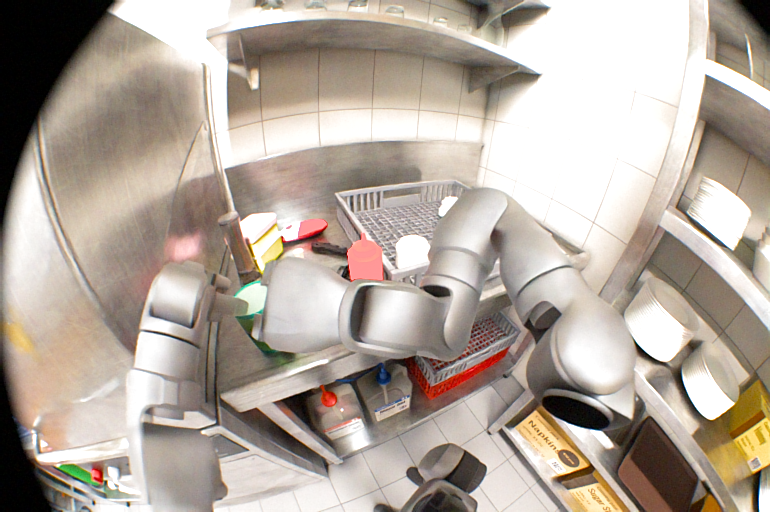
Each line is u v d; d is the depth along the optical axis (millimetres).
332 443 860
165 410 88
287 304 179
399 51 572
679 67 193
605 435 528
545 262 179
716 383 266
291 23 237
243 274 445
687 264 441
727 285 324
